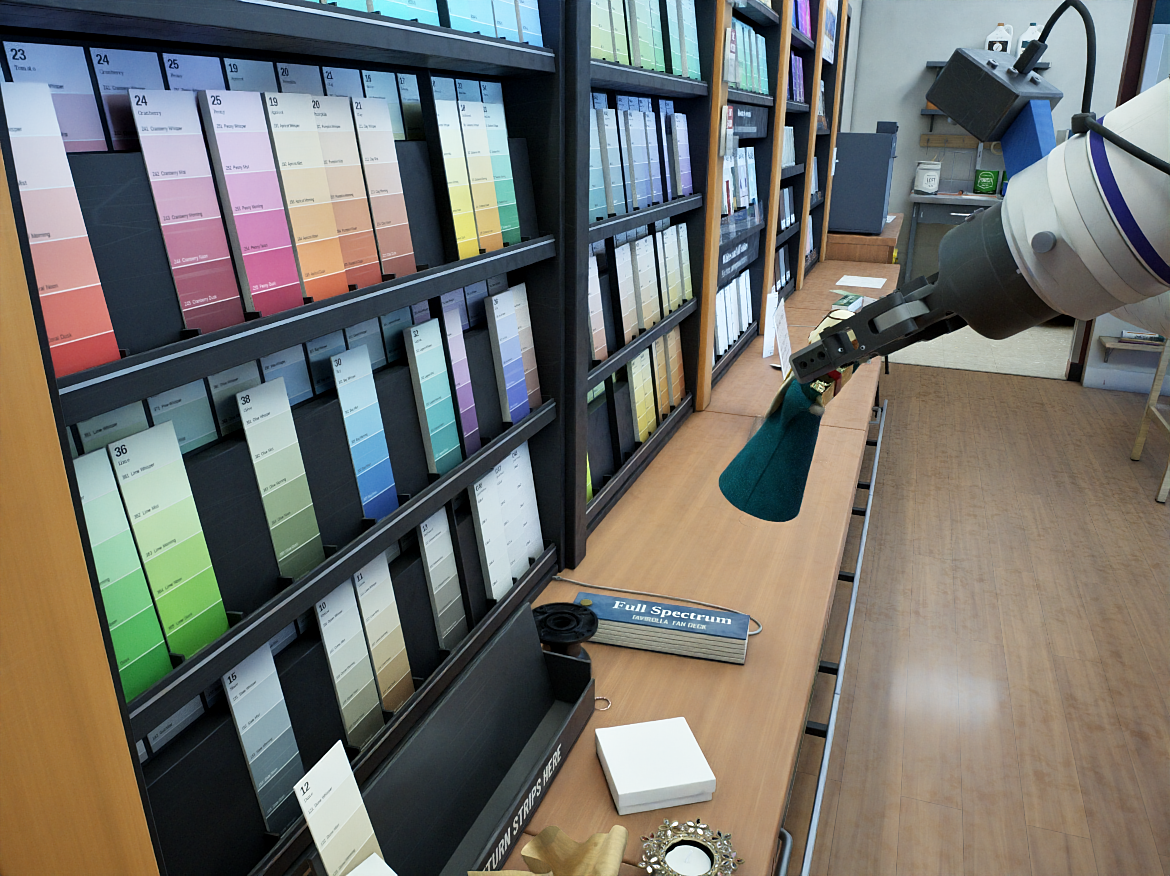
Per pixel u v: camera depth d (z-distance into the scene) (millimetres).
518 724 818
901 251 7045
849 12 5641
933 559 2873
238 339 545
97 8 416
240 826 641
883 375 5004
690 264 1701
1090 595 2649
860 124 6844
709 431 1694
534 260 955
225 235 558
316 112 639
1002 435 4044
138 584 522
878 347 516
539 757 810
